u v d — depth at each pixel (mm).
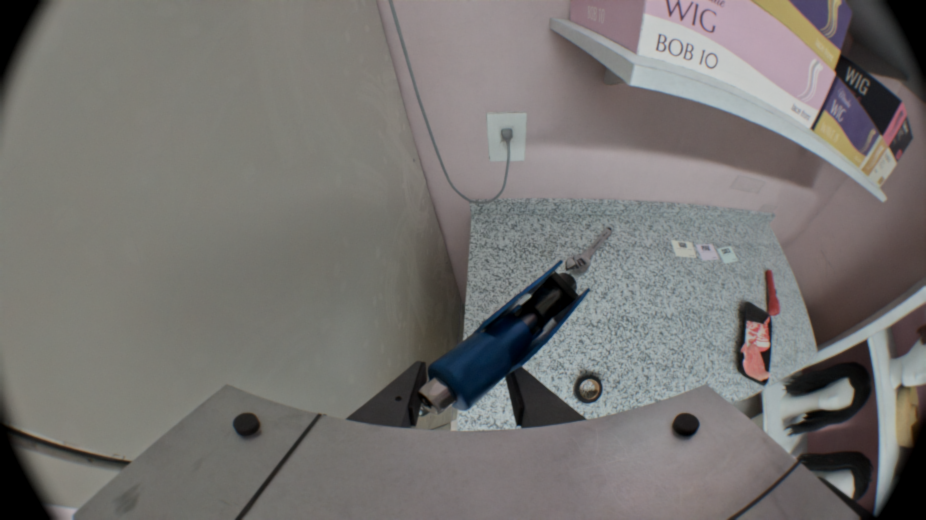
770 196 477
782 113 110
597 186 612
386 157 389
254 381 134
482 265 628
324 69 206
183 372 79
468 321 551
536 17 303
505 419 424
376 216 362
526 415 74
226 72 98
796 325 334
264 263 161
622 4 134
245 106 124
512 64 385
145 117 51
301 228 205
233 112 115
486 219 709
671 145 462
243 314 136
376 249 362
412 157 518
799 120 103
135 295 57
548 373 465
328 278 246
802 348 287
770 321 363
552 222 678
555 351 489
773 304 378
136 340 52
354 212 300
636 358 447
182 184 87
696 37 109
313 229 223
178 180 84
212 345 105
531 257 624
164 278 77
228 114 111
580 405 417
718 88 116
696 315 465
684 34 112
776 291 391
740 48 92
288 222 188
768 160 380
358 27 248
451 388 85
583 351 479
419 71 407
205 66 79
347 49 237
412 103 466
